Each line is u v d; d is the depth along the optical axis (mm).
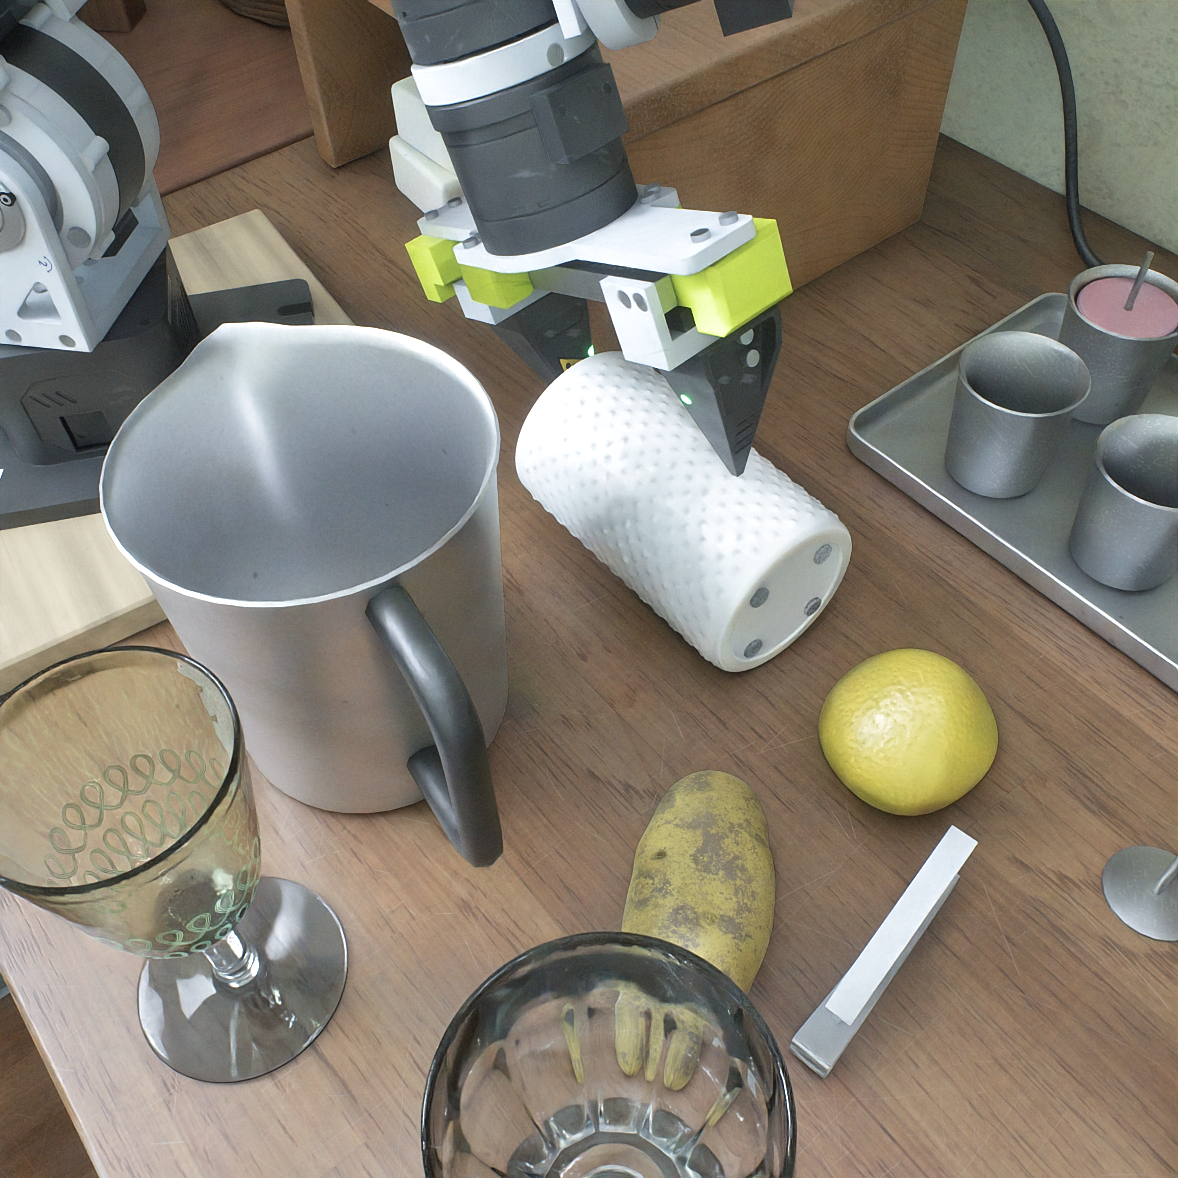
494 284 394
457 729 299
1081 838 399
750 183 518
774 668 447
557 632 461
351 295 600
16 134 388
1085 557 462
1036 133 638
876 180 578
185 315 508
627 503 424
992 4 620
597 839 404
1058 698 435
